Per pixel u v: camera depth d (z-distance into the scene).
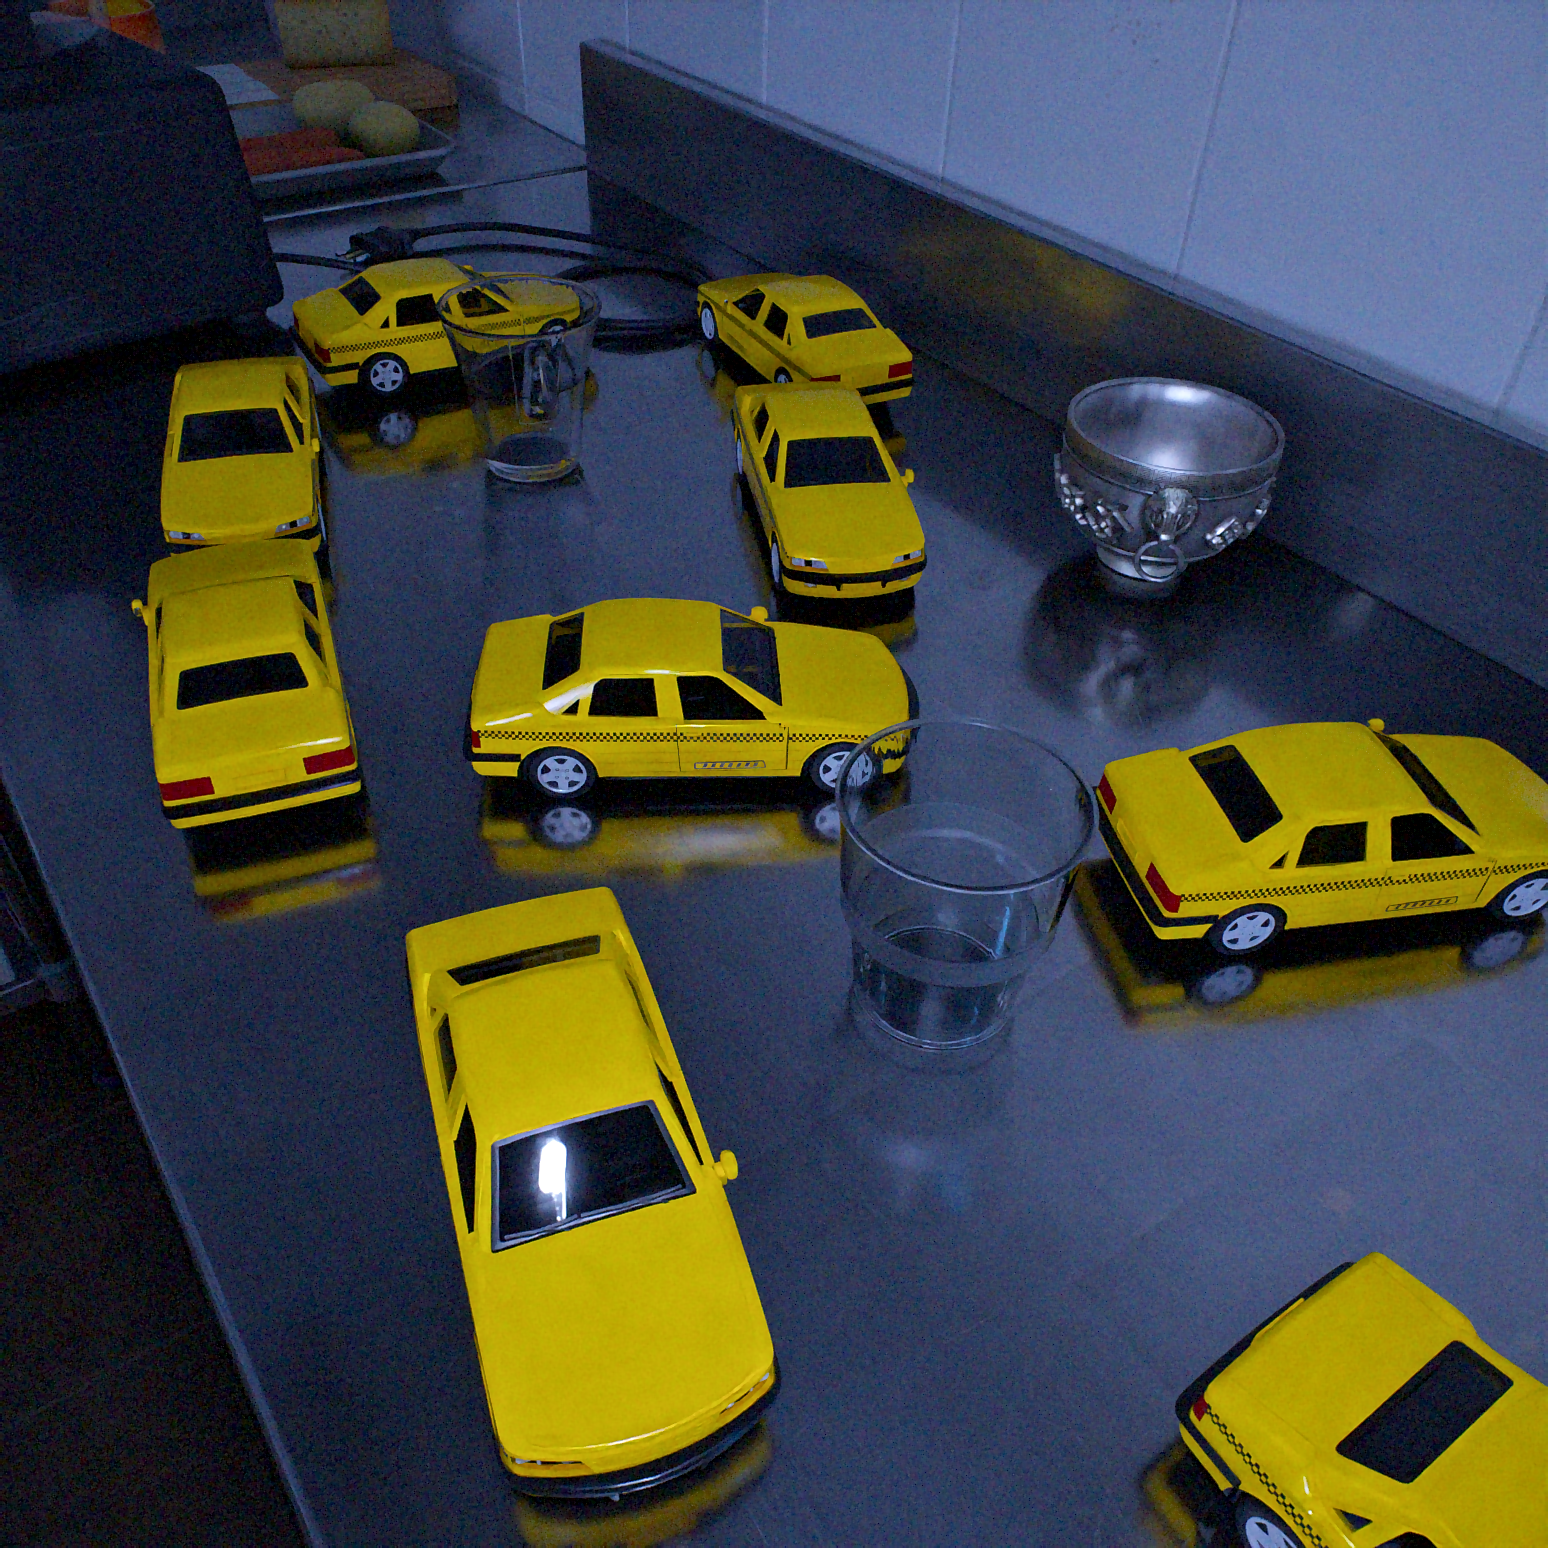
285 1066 0.418
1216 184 0.687
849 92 0.891
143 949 0.453
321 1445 0.331
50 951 1.318
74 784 0.516
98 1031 1.411
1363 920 0.473
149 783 0.518
